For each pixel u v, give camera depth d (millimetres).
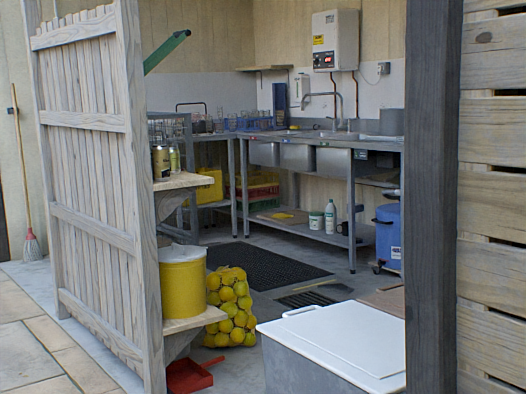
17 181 5082
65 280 3684
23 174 4992
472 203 1165
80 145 3118
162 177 2563
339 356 1586
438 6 1122
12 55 4949
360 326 1772
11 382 2989
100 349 3294
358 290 4031
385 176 4811
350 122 4954
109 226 2889
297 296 3966
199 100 5821
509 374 1154
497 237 1132
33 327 3663
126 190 2681
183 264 2678
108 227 2869
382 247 4173
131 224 2686
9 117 4991
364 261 4672
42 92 3528
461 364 1244
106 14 2498
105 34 2578
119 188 2748
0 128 4968
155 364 2616
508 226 1110
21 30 4961
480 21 1105
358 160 4325
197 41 5740
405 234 1257
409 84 1198
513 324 1131
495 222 1131
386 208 4182
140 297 2585
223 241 5451
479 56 1114
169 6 5559
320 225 4880
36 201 5178
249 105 6110
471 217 1171
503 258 1127
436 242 1194
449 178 1174
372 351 1608
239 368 2994
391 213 4080
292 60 5596
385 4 4595
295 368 1685
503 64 1078
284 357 1723
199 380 2791
